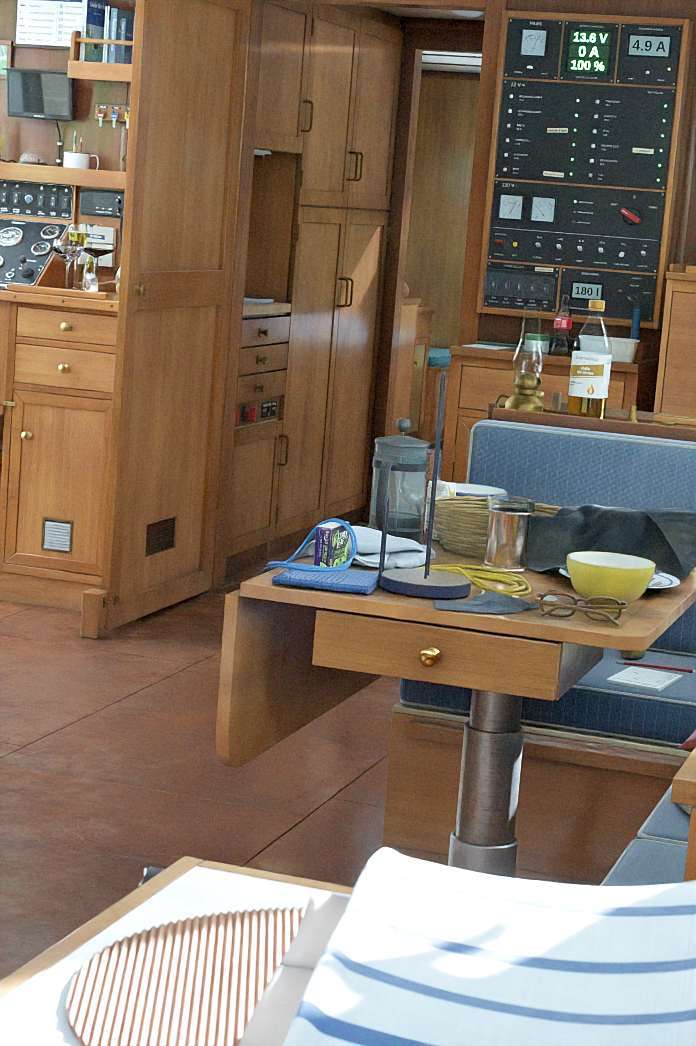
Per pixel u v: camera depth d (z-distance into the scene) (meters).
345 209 7.872
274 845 4.272
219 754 3.260
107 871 4.033
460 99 11.520
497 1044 0.858
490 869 3.543
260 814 4.475
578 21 6.219
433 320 11.720
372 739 5.165
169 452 6.420
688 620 4.280
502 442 4.359
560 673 3.081
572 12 6.292
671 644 4.300
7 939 3.639
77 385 6.312
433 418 11.020
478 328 6.501
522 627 3.068
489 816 3.536
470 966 0.929
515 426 4.354
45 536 6.415
